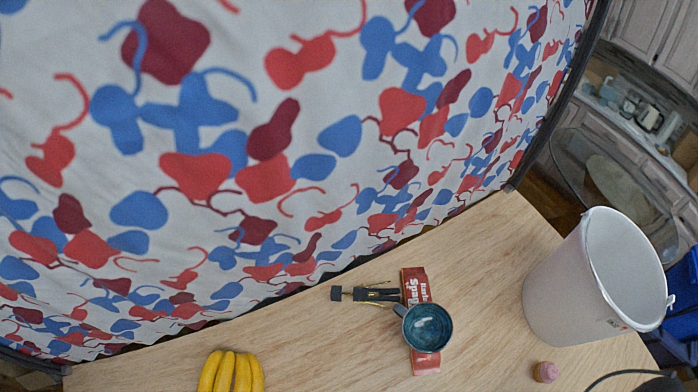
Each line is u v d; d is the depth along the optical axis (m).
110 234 0.222
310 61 0.222
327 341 0.508
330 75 0.240
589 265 0.315
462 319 0.528
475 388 0.414
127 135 0.179
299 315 0.549
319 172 0.344
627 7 0.761
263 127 0.243
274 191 0.318
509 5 0.262
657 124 1.024
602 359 0.380
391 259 0.649
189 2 0.134
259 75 0.204
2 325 0.158
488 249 0.657
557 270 0.419
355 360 0.478
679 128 0.838
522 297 0.543
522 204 0.768
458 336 0.501
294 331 0.522
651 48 0.743
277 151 0.275
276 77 0.221
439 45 0.267
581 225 0.375
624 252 0.391
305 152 0.313
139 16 0.118
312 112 0.269
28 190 0.132
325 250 0.530
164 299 0.378
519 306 0.533
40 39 0.076
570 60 0.455
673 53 0.600
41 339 0.248
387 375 0.453
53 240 0.176
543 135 0.619
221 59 0.180
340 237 0.499
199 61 0.172
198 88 0.186
